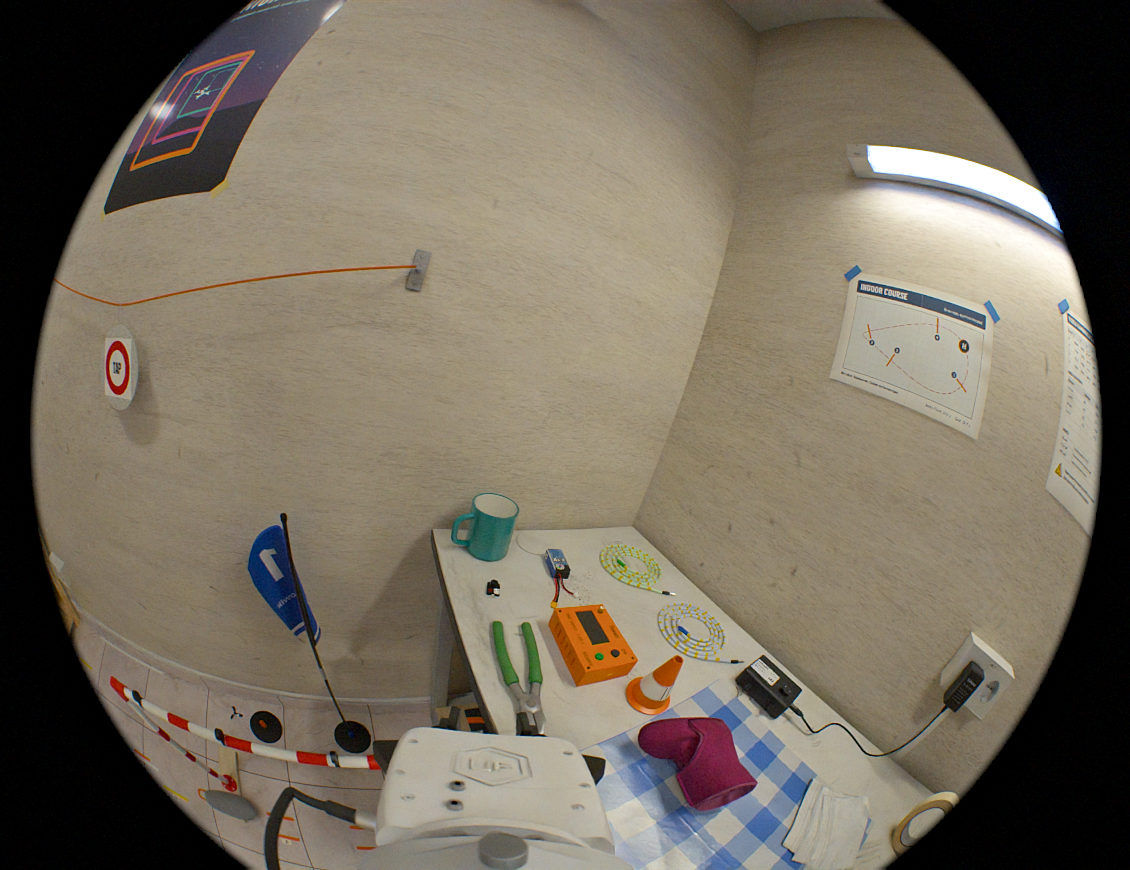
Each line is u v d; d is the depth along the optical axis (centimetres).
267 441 38.9
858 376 40.2
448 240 42.1
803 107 38.5
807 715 29.4
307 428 41.9
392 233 37.9
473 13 21.9
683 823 15.6
